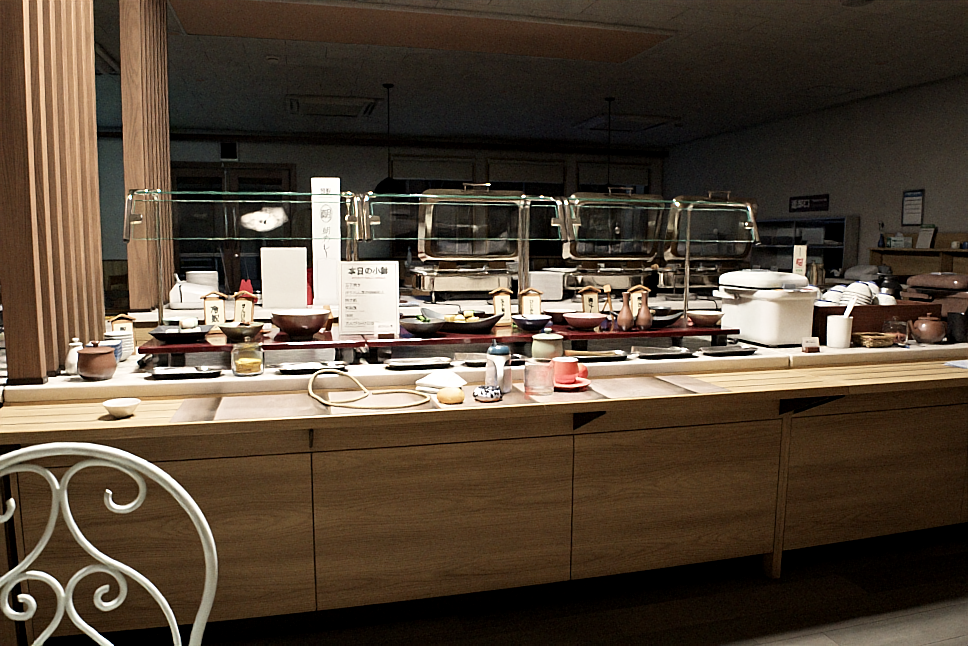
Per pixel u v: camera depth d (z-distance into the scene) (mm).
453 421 2060
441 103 7237
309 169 9197
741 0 4037
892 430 2482
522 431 2118
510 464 2120
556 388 2001
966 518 2630
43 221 1838
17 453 944
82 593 1849
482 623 2147
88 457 1817
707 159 9312
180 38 4832
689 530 2308
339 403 1818
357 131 9084
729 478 2325
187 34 4653
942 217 5850
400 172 9494
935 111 5871
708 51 5156
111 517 1848
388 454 2022
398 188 6399
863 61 5314
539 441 2136
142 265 3126
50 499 1804
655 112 7644
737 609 2220
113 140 8560
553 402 1850
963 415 2565
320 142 9050
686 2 4097
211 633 2009
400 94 6790
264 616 2043
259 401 1837
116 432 1577
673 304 3797
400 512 2050
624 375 2183
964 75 5578
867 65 5430
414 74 5970
